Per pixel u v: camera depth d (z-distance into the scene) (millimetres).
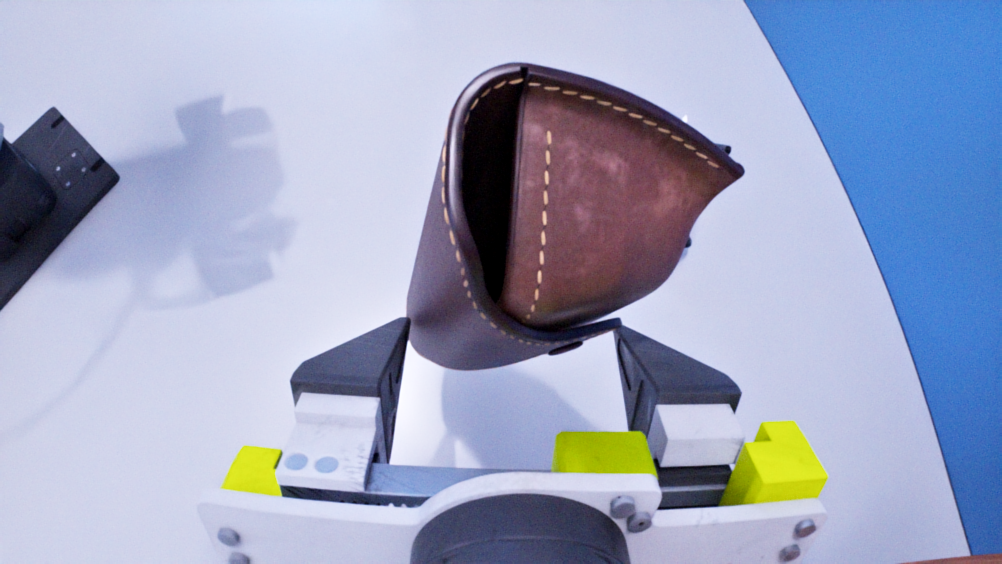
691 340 412
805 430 396
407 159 439
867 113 445
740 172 127
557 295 121
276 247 397
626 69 508
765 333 423
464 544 107
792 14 510
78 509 303
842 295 447
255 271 388
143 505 314
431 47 487
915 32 371
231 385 355
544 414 377
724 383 156
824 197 485
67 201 376
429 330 179
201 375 354
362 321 385
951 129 360
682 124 119
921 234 409
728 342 416
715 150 123
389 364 163
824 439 395
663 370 165
